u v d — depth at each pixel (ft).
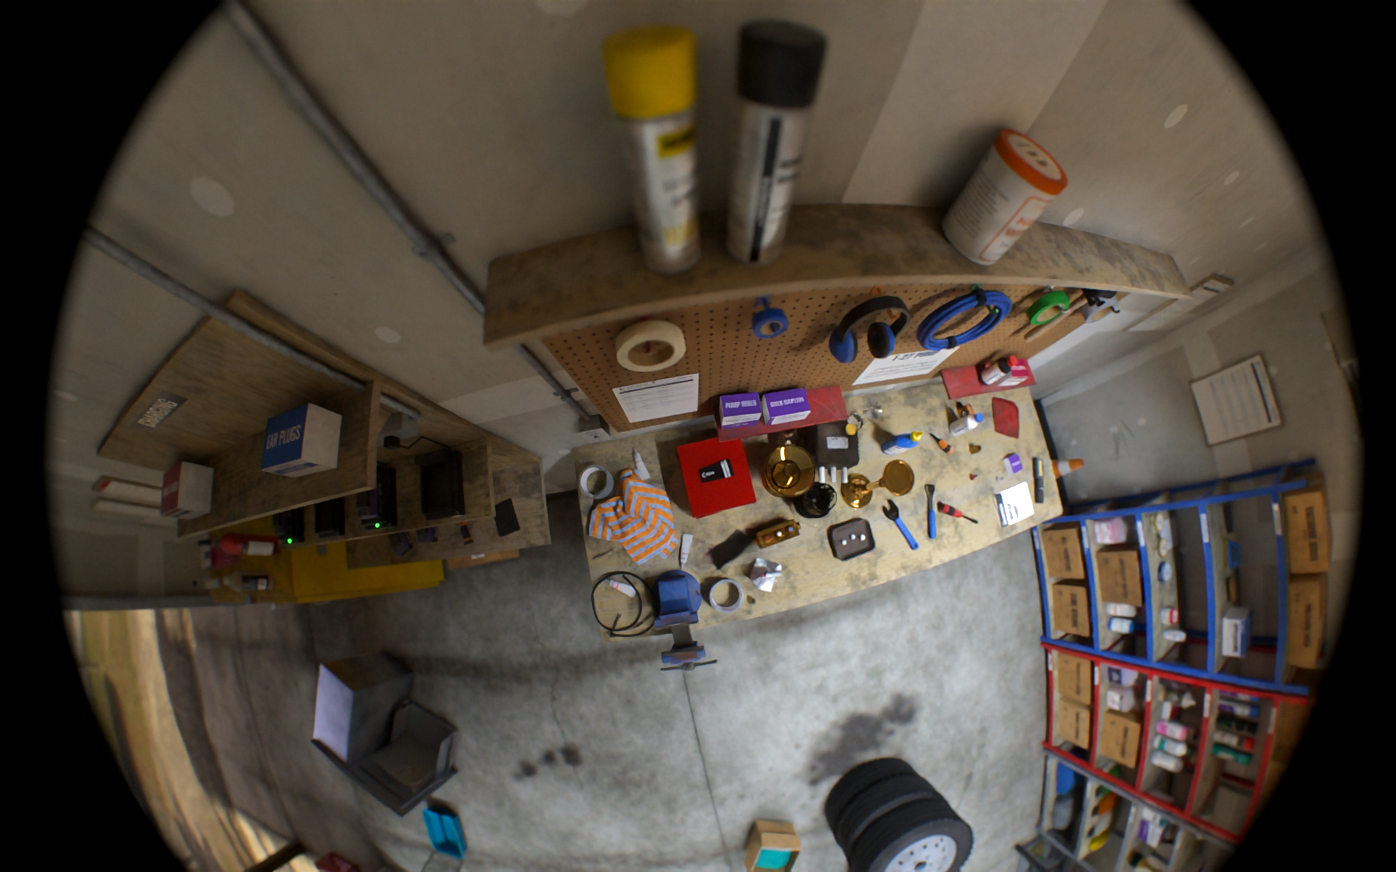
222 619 5.982
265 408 1.454
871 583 3.811
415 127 0.654
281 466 1.336
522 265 1.280
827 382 3.418
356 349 1.474
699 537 3.943
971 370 3.582
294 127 0.436
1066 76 0.570
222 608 6.071
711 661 3.477
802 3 0.547
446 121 0.682
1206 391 2.824
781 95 0.617
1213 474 2.836
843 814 4.937
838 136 1.013
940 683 6.088
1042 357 3.909
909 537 3.853
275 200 0.585
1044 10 0.377
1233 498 2.020
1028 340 2.626
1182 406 3.374
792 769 5.798
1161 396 3.799
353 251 0.951
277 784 4.802
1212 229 1.018
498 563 6.709
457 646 6.315
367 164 0.662
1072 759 4.445
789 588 3.818
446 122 0.685
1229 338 2.218
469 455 2.998
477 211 1.043
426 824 4.957
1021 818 5.017
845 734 5.938
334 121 0.500
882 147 1.054
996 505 3.956
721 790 5.715
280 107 0.360
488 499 2.914
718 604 3.791
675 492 4.047
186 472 1.294
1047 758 5.393
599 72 0.697
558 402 2.868
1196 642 2.824
